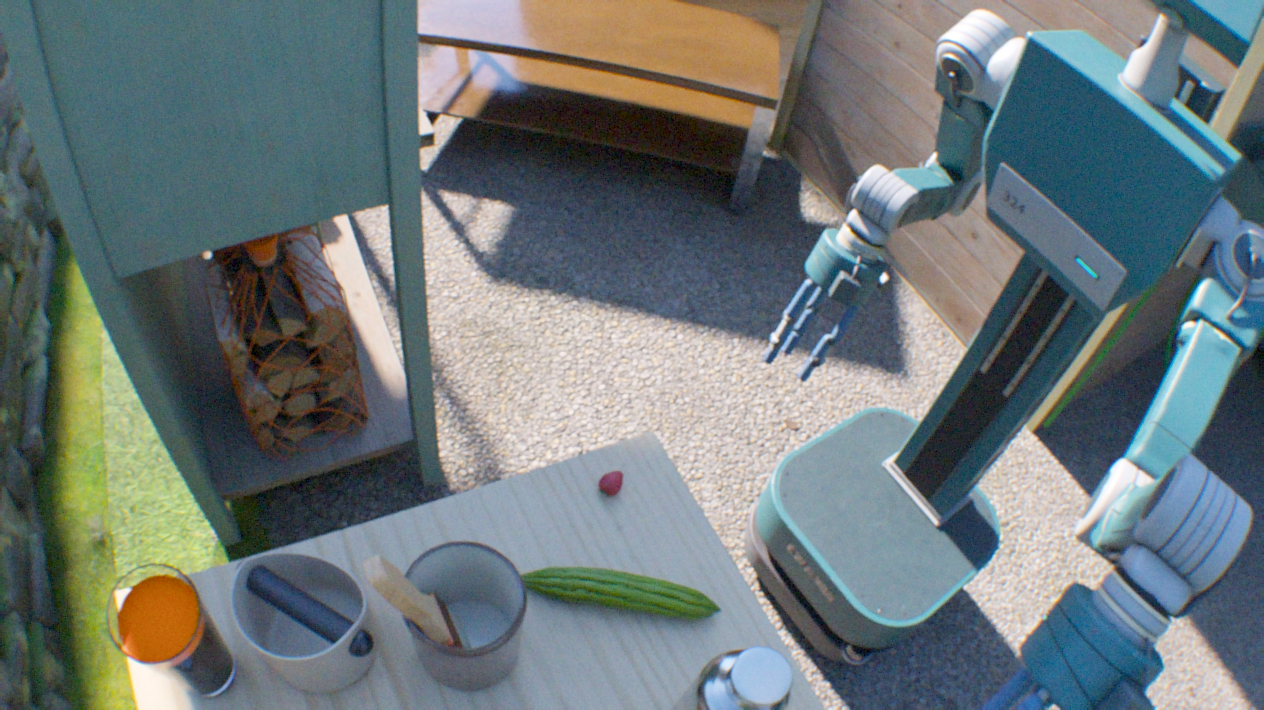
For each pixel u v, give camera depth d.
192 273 1.816
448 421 1.768
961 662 1.469
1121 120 0.666
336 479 1.625
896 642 1.334
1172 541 0.359
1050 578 1.626
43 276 1.818
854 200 0.957
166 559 1.424
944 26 1.834
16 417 1.440
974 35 0.823
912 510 1.428
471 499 0.773
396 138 0.989
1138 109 0.647
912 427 1.572
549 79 2.557
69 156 0.751
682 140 2.380
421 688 0.633
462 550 0.617
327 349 1.420
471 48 2.155
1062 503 1.786
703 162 2.309
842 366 2.028
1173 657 1.465
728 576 0.746
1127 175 0.685
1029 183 0.811
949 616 1.547
